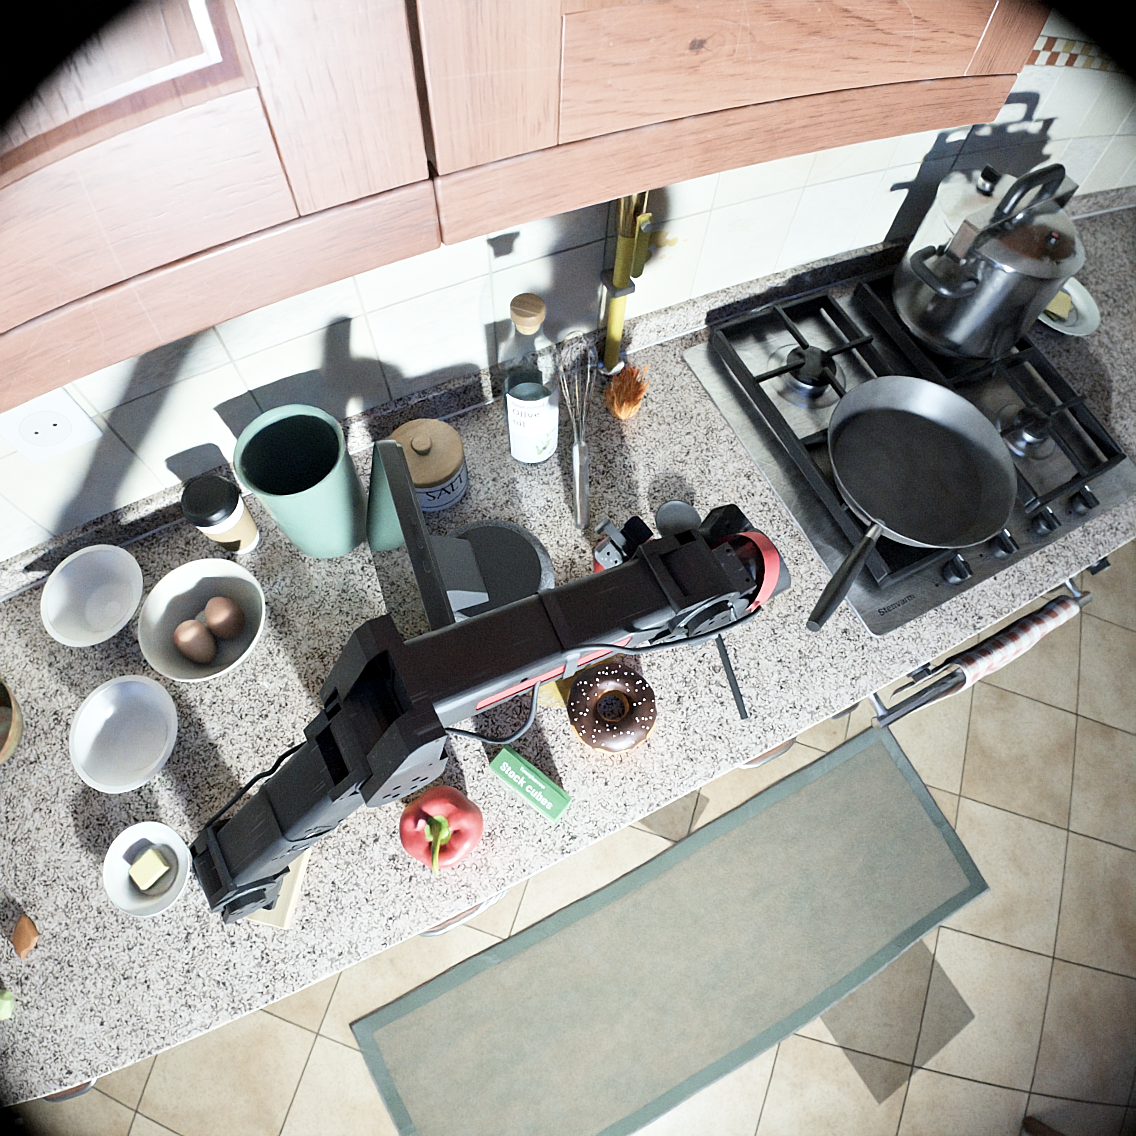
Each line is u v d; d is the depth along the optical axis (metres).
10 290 0.228
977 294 0.843
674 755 0.759
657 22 0.260
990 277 0.814
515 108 0.270
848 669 0.811
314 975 0.653
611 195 0.337
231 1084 1.330
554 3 0.235
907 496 0.845
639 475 0.892
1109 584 1.928
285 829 0.483
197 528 0.745
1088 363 1.036
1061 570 0.883
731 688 0.785
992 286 0.823
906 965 1.511
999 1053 1.443
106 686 0.695
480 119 0.267
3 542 0.715
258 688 0.757
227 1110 1.310
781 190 0.828
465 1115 1.344
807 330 0.999
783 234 0.909
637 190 0.342
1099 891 1.593
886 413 0.892
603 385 0.942
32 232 0.214
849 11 0.287
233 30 0.193
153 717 0.726
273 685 0.759
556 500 0.870
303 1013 1.398
